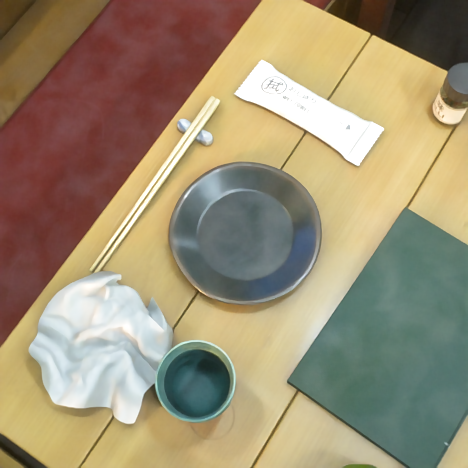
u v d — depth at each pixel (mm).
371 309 685
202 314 701
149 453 655
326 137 753
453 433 642
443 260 701
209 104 770
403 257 703
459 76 709
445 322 678
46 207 1032
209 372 669
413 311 683
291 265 702
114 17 1151
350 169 753
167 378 638
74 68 1117
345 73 800
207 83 798
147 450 656
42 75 1158
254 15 829
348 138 750
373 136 760
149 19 1147
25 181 1048
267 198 734
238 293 691
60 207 1031
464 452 647
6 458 1175
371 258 704
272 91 767
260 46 813
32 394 678
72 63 1121
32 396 677
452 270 697
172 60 1117
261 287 694
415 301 687
